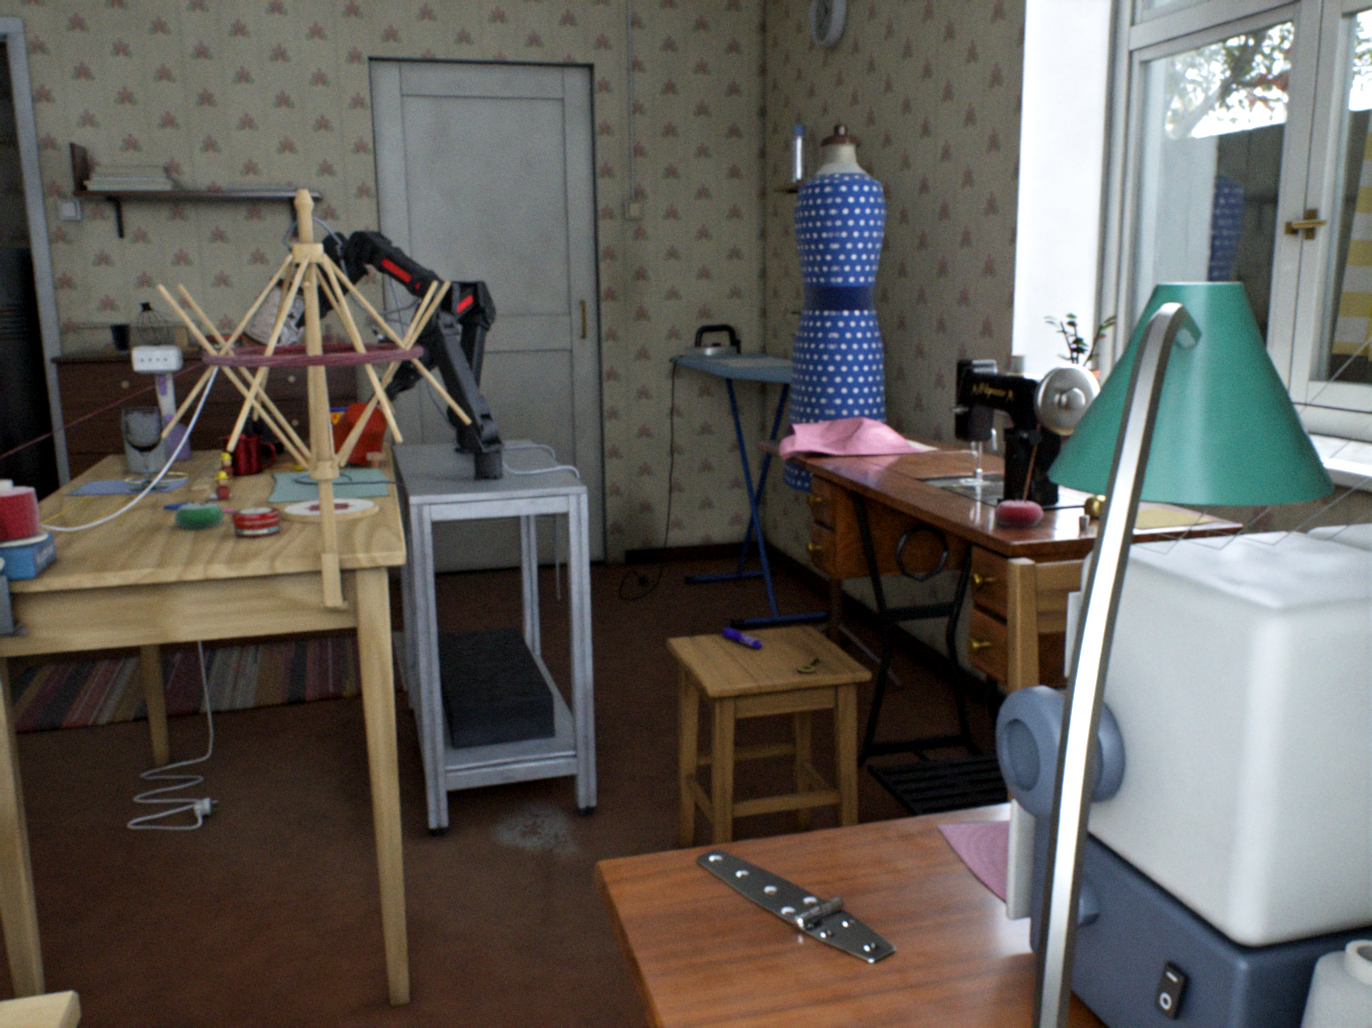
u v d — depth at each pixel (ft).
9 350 13.884
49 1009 2.517
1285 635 1.736
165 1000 6.518
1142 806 2.044
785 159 14.975
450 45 14.497
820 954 2.505
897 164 11.881
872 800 8.870
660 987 2.397
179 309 5.106
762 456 16.553
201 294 14.300
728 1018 2.293
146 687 9.548
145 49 13.659
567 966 6.784
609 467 16.015
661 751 9.846
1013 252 9.870
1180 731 1.932
